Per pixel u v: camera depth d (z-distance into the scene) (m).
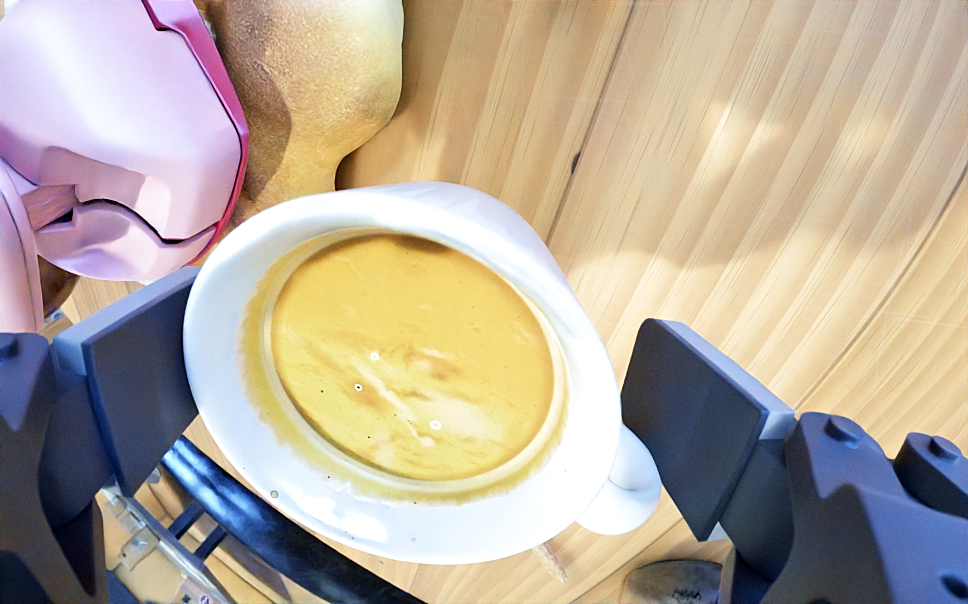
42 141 0.050
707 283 0.111
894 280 0.087
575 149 0.107
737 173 0.094
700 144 0.094
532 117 0.107
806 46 0.072
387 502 0.078
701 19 0.079
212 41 0.072
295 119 0.094
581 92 0.099
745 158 0.091
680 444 0.063
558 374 0.065
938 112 0.063
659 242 0.111
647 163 0.102
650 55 0.088
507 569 0.232
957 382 0.088
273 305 0.065
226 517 0.498
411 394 0.071
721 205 0.099
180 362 0.056
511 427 0.072
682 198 0.103
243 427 0.066
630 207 0.109
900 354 0.094
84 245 0.081
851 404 0.108
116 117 0.059
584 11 0.088
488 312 0.062
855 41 0.066
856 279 0.092
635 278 0.118
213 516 0.491
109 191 0.072
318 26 0.081
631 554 0.183
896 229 0.081
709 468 0.055
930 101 0.063
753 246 0.101
